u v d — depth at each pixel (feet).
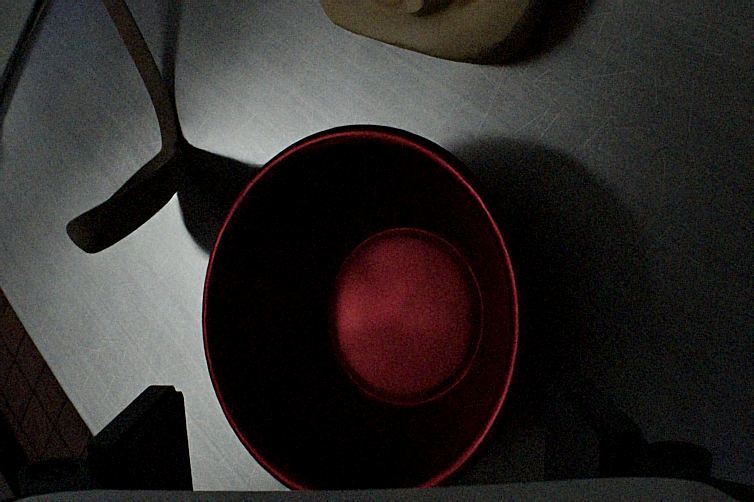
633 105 0.912
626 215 0.911
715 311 0.839
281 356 1.123
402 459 0.976
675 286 0.869
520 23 0.918
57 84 1.653
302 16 1.234
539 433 0.955
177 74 1.403
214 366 1.050
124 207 1.104
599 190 0.933
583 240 0.941
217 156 1.322
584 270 0.938
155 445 0.415
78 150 1.576
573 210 0.952
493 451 0.990
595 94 0.942
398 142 0.902
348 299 1.130
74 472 0.355
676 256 0.871
